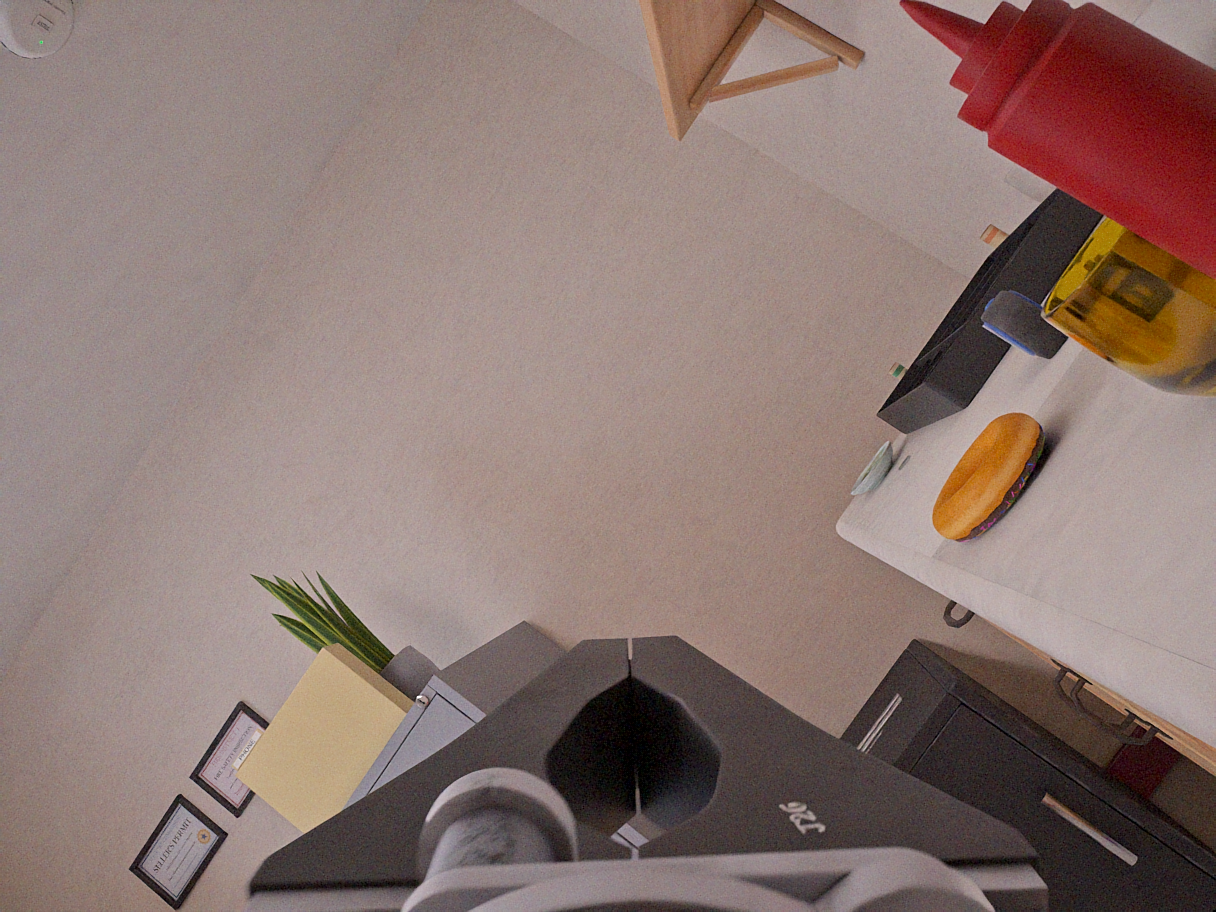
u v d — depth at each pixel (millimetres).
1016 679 1946
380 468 2216
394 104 2230
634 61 2045
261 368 2278
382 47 2169
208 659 2286
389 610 2203
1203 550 335
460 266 2191
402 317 2214
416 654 1849
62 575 2344
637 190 2117
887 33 1293
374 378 2224
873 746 1735
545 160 2159
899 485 1110
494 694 1599
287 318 2269
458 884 74
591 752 142
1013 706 1946
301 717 1672
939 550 709
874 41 1335
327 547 2236
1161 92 291
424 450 2196
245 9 1744
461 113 2199
